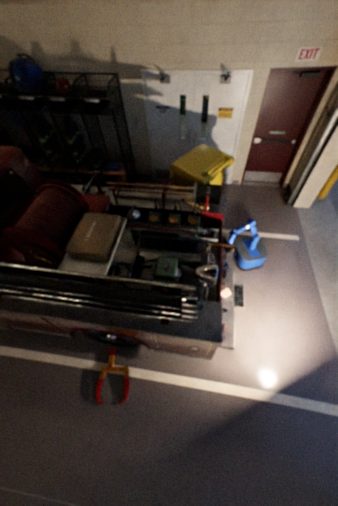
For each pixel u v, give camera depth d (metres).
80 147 4.703
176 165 3.441
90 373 2.902
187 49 3.417
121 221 2.282
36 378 2.894
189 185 3.511
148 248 3.066
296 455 2.384
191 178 3.356
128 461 2.394
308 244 4.040
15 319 2.525
